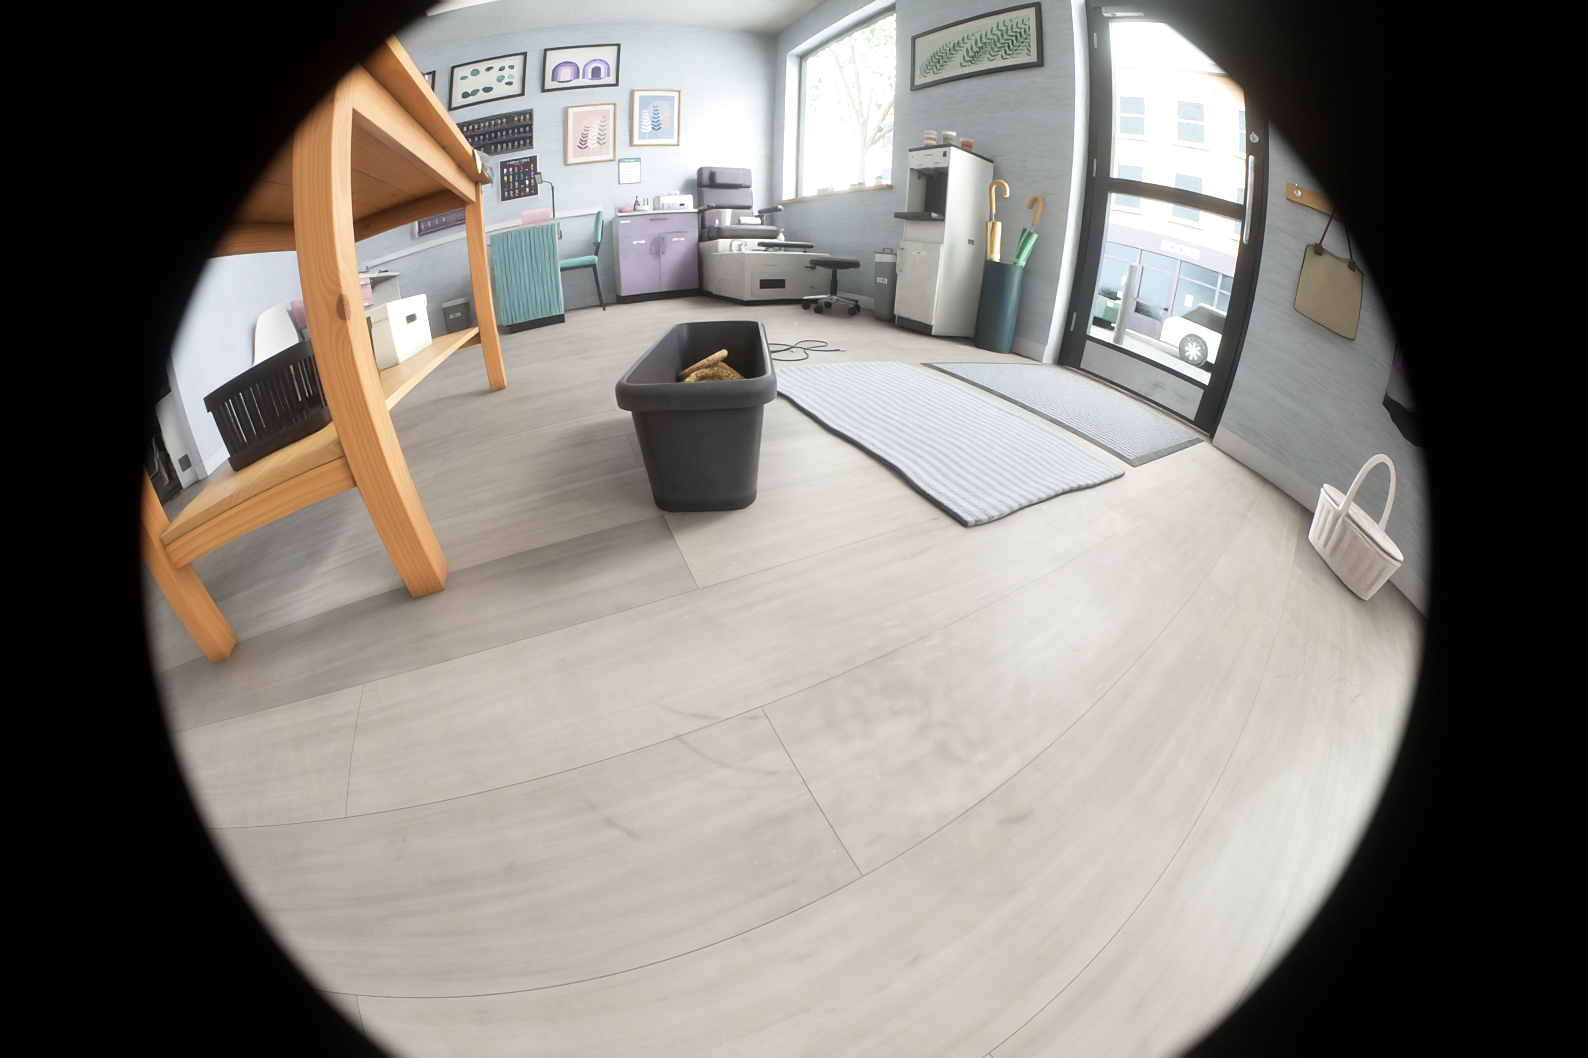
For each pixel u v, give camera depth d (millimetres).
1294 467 902
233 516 273
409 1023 109
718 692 410
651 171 3007
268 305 1413
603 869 264
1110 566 579
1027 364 1765
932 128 1812
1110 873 242
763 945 228
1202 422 1328
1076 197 1383
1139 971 162
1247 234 772
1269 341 856
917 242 1903
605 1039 155
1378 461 402
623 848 280
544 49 1758
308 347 335
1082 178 1326
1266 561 600
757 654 450
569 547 584
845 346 1703
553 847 271
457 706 362
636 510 663
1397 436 436
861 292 3003
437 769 303
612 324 2330
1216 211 868
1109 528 667
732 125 2988
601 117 2468
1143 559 595
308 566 512
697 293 3736
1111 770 322
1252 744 302
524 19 1376
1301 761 257
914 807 317
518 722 361
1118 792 302
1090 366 1778
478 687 385
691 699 402
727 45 2378
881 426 952
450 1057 101
